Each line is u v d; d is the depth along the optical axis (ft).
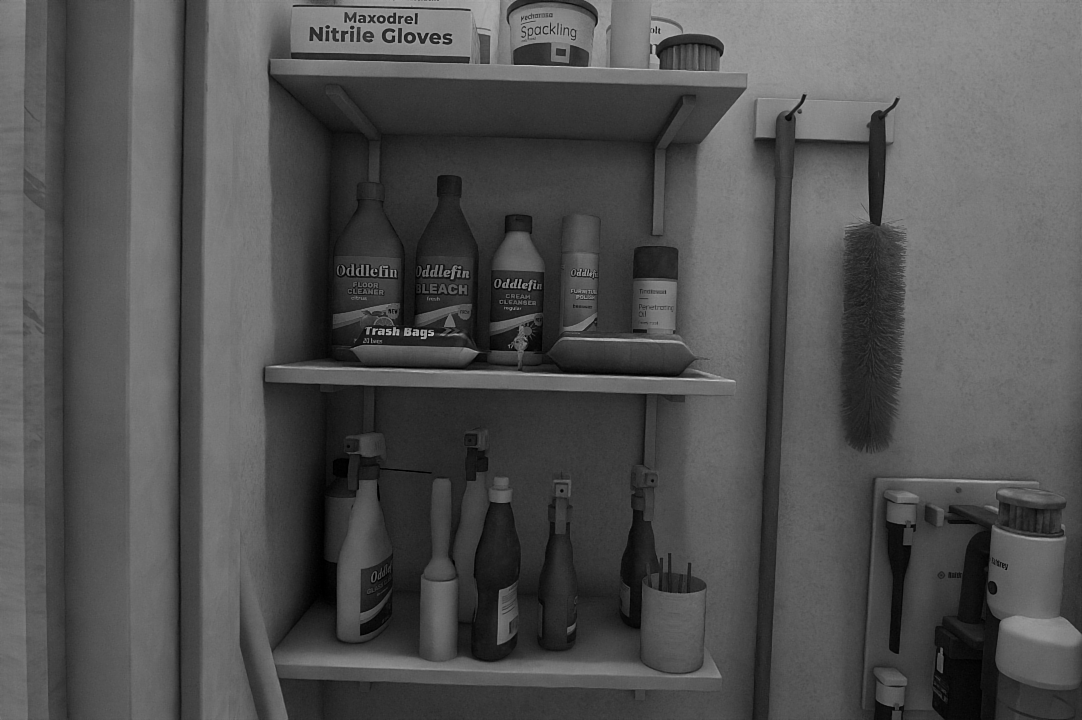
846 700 3.897
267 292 2.954
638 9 2.900
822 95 3.750
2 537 0.991
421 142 3.760
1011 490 3.246
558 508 3.134
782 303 3.653
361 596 3.174
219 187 1.198
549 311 3.800
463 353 3.091
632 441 3.831
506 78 2.874
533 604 3.723
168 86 1.101
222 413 1.237
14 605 0.989
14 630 0.991
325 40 2.881
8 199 0.965
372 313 3.440
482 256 3.787
